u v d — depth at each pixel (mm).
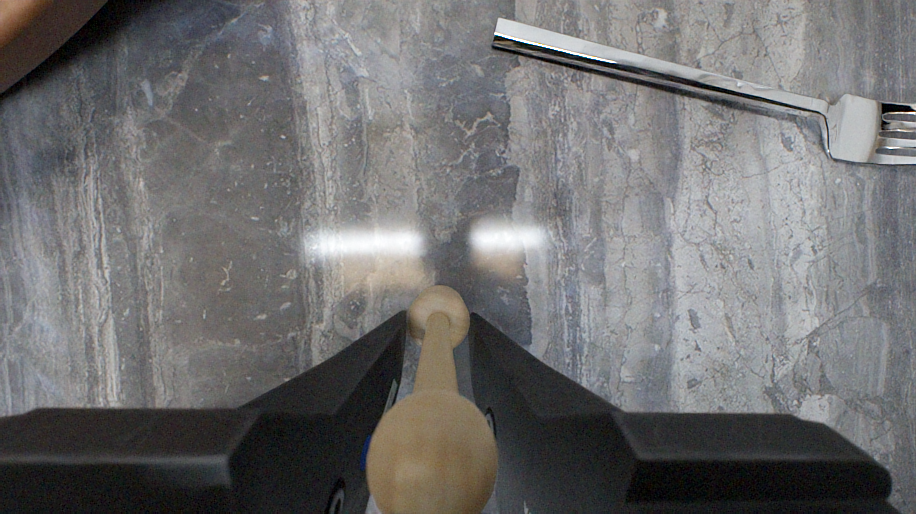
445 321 98
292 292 136
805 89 145
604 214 141
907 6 146
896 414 147
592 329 141
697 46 142
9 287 131
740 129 143
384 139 137
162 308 133
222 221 134
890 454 147
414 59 137
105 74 132
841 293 145
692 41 142
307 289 136
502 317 139
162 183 133
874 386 146
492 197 139
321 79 136
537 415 58
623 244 141
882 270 146
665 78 135
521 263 139
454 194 138
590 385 141
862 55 146
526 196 140
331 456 56
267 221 135
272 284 135
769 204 144
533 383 68
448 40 138
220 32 134
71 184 132
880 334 146
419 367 57
